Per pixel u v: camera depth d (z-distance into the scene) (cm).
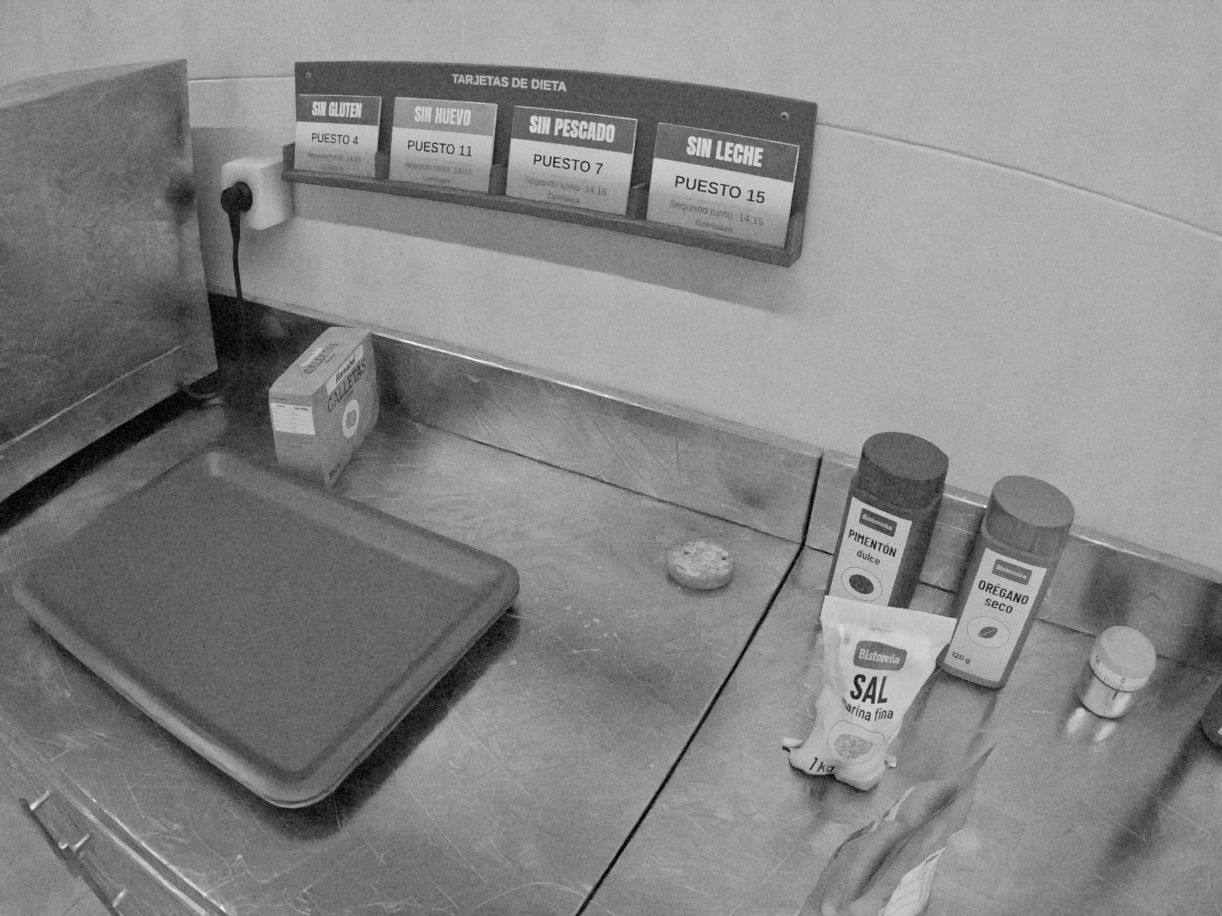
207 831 52.4
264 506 83.2
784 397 80.6
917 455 66.8
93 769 55.0
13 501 82.7
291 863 51.3
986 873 51.9
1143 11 49.1
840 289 73.1
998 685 67.2
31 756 59.9
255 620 69.4
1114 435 66.3
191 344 101.2
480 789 58.4
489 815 56.5
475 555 76.2
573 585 77.8
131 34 97.8
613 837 55.5
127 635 66.1
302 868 51.1
